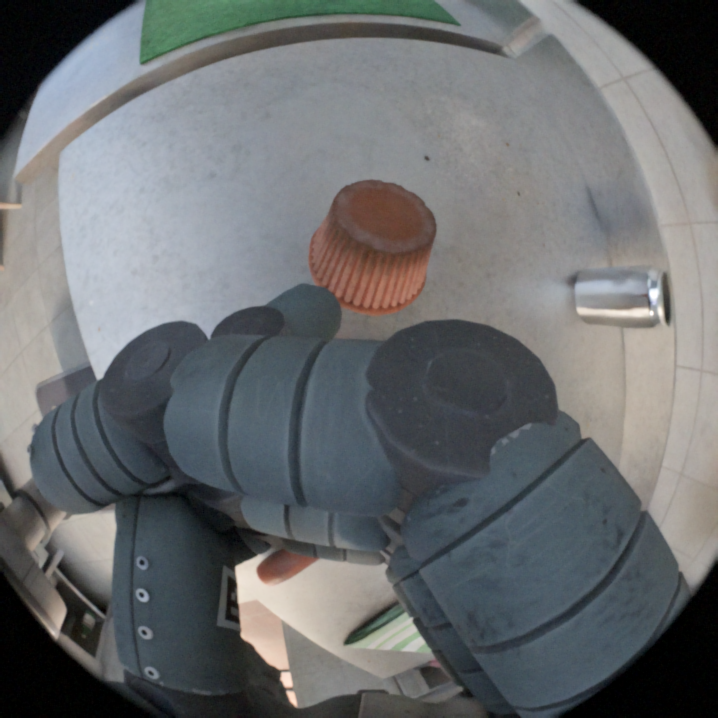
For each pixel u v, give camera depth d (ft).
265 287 0.642
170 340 0.166
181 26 0.380
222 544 0.208
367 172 0.663
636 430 1.062
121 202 0.511
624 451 1.171
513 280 0.809
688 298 0.625
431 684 1.609
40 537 0.760
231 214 0.599
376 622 0.861
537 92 0.778
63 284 2.591
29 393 2.503
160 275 0.573
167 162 0.529
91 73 0.314
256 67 0.531
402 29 0.638
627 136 0.547
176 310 0.595
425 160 0.695
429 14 0.593
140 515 0.170
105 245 0.517
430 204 0.714
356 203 0.456
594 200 0.893
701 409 0.626
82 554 2.877
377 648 0.868
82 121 0.414
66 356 2.731
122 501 0.182
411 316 0.737
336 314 0.429
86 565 2.895
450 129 0.701
